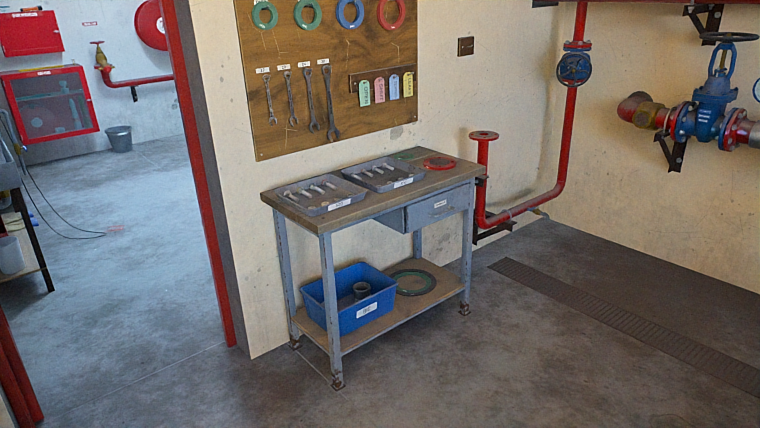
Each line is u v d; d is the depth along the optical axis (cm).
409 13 254.5
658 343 259.6
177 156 568.6
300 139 236.7
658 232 331.4
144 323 290.4
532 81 337.8
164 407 232.3
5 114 326.9
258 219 237.6
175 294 316.4
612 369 244.5
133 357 264.2
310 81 230.9
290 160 238.9
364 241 284.9
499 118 327.6
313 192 228.6
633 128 324.5
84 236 394.3
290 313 256.3
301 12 218.1
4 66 520.3
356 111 252.1
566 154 339.7
